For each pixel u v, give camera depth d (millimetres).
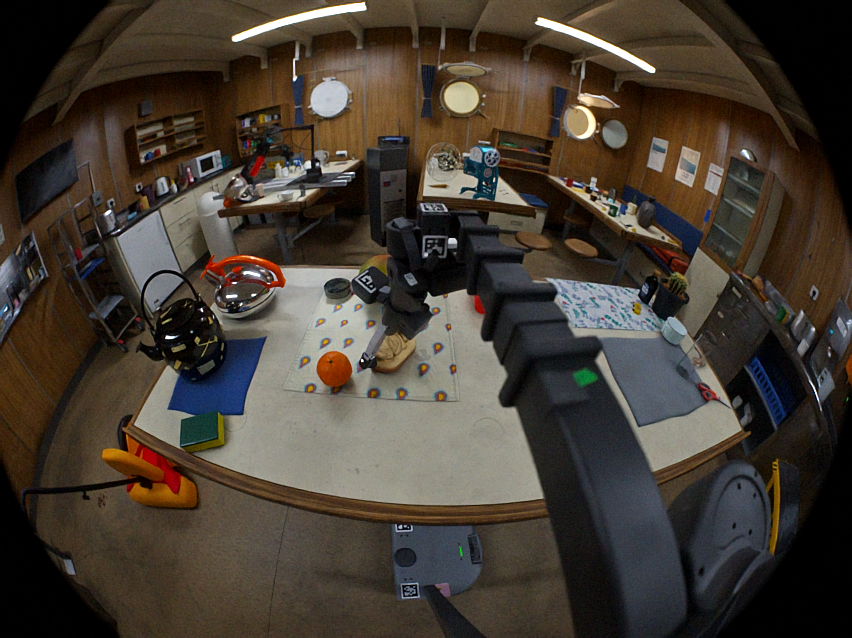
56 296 783
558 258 2704
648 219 1597
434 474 422
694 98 1096
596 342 145
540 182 2974
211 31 905
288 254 2109
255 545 729
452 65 1837
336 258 2484
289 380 556
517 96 2301
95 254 1228
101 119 734
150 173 1715
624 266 1982
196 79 1751
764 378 719
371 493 391
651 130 1991
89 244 1128
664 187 2055
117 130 1015
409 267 332
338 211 3382
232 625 377
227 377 544
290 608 540
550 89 2171
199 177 2211
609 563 59
